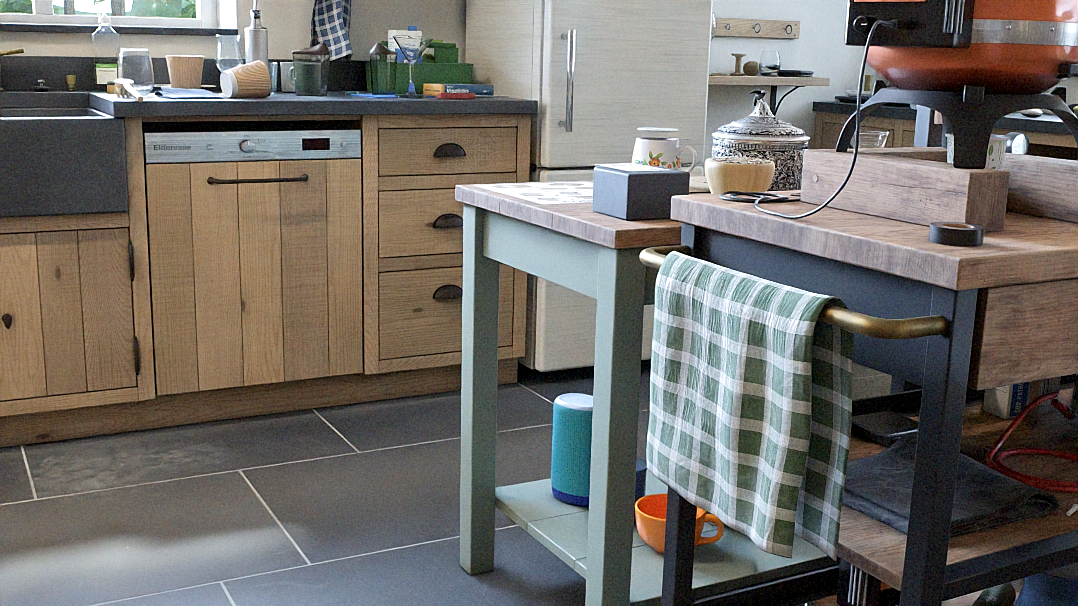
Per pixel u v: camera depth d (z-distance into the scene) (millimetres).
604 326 1803
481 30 3834
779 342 1334
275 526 2572
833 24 4741
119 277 3020
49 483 2781
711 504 1494
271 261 3206
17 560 2366
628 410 1825
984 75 1416
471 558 2351
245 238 3158
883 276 1343
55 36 3370
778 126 2081
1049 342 1326
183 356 3144
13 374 2943
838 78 4813
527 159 3521
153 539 2487
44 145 2841
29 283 2917
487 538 2359
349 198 3276
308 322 3295
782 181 2072
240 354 3219
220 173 3089
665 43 3622
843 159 1548
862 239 1335
